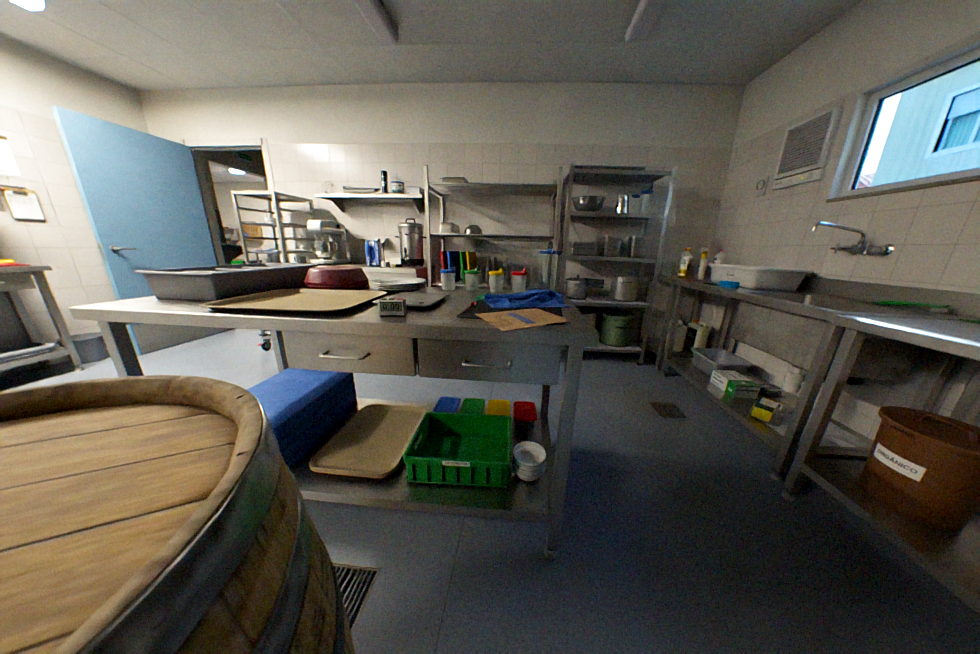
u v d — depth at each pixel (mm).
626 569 952
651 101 2476
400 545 1008
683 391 2228
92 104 2434
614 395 2139
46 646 155
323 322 750
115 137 2293
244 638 219
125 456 300
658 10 1578
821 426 1119
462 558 973
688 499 1236
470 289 1360
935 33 1235
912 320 997
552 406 1965
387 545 1006
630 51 2057
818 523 1127
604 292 2984
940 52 1219
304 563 317
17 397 356
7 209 2042
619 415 1877
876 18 1460
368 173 2811
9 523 222
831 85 1686
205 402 399
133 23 1858
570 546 1025
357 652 728
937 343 779
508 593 875
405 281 1337
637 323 3052
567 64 2239
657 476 1364
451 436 1284
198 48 2114
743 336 1642
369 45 2077
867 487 1022
